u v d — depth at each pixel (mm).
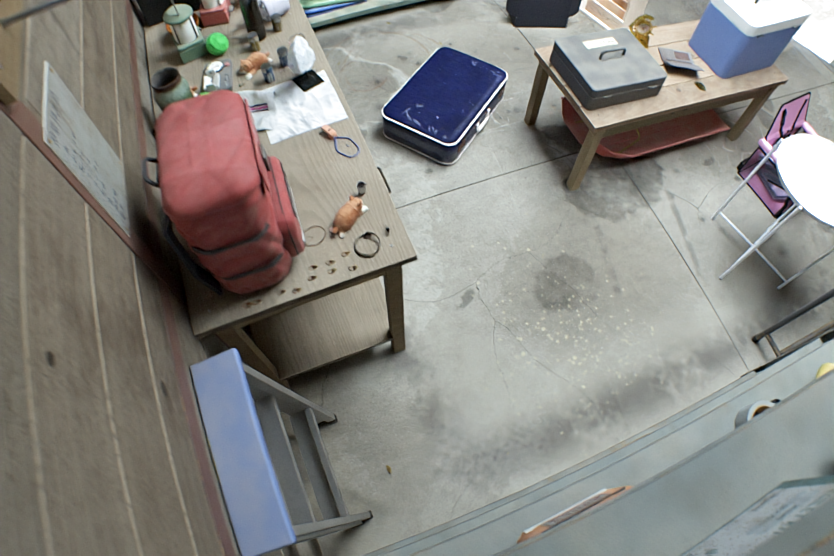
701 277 2134
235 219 924
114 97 1104
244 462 979
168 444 808
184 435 897
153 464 719
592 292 2102
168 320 1036
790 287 2119
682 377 1954
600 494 834
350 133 1414
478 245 2186
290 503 1251
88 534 485
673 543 472
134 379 766
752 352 1994
